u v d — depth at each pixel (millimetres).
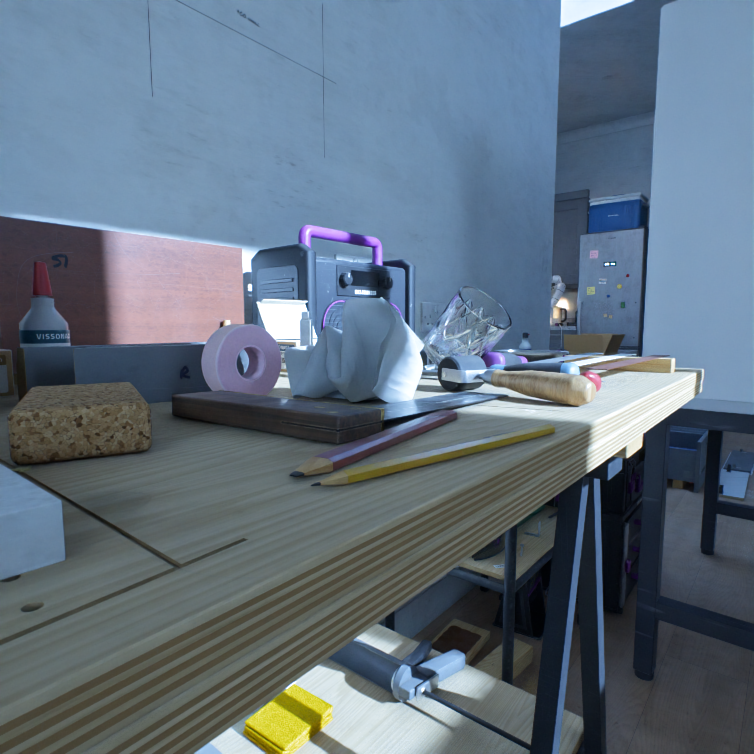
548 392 440
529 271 2075
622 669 1403
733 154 1128
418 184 1445
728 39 1117
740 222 1130
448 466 249
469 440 305
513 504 265
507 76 1815
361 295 970
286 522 179
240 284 748
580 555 621
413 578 196
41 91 727
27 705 95
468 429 337
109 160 804
